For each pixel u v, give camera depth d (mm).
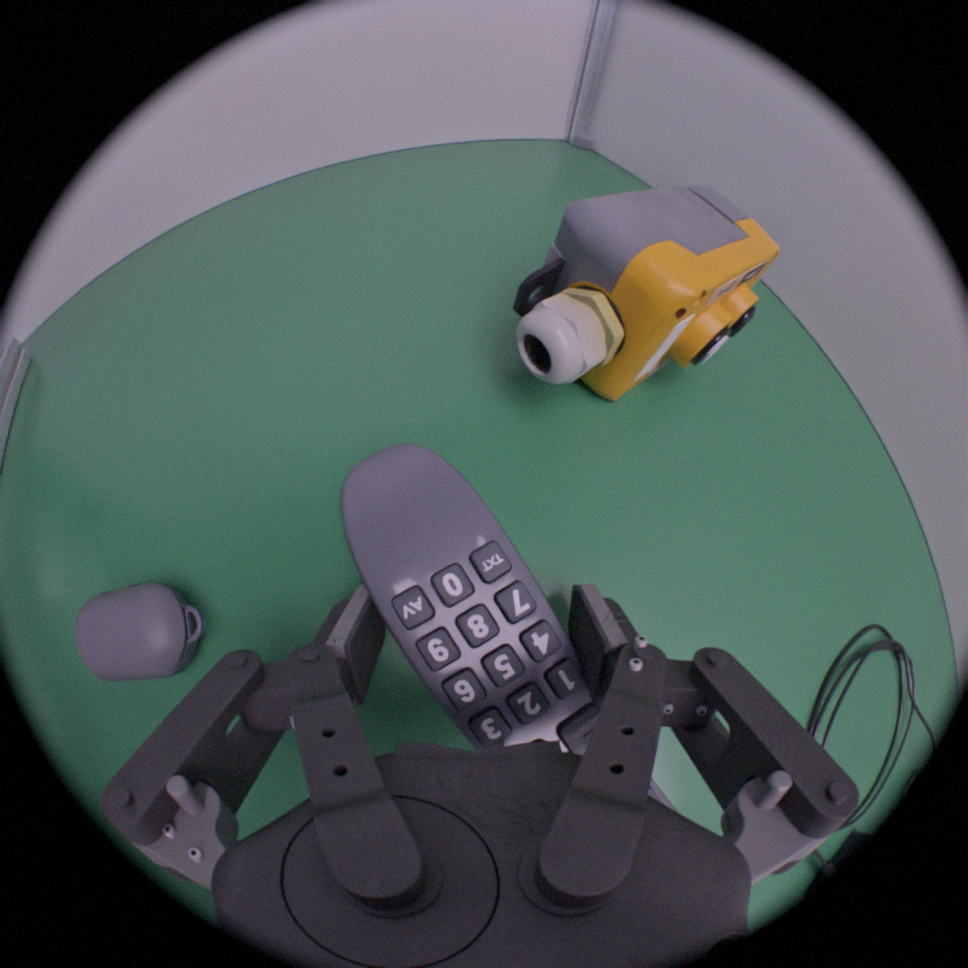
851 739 116
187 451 153
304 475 154
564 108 305
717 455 175
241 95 161
